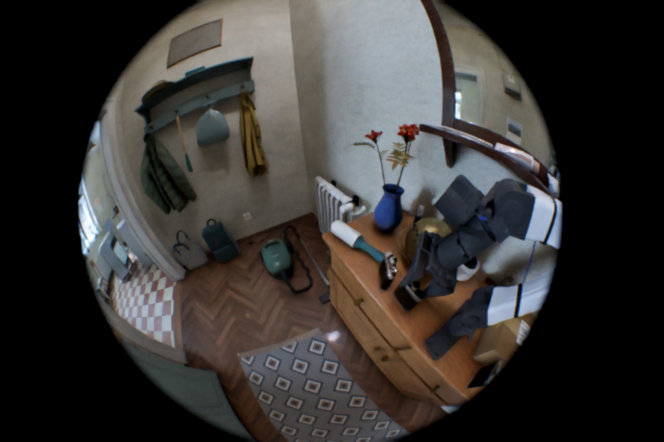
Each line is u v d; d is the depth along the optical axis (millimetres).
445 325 195
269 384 461
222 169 1174
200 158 1008
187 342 556
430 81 264
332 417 231
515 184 66
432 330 206
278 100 1095
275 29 607
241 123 918
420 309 263
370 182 767
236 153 1173
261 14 405
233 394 301
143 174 566
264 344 738
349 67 515
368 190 806
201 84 659
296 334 822
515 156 94
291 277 1240
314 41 573
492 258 242
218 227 1209
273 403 319
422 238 247
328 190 994
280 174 1499
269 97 1043
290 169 1525
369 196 816
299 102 1155
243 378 461
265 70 871
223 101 864
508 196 70
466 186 133
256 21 458
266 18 468
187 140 858
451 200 155
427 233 251
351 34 360
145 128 471
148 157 562
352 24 305
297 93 1118
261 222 1670
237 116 1004
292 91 1099
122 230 676
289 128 1293
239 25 418
